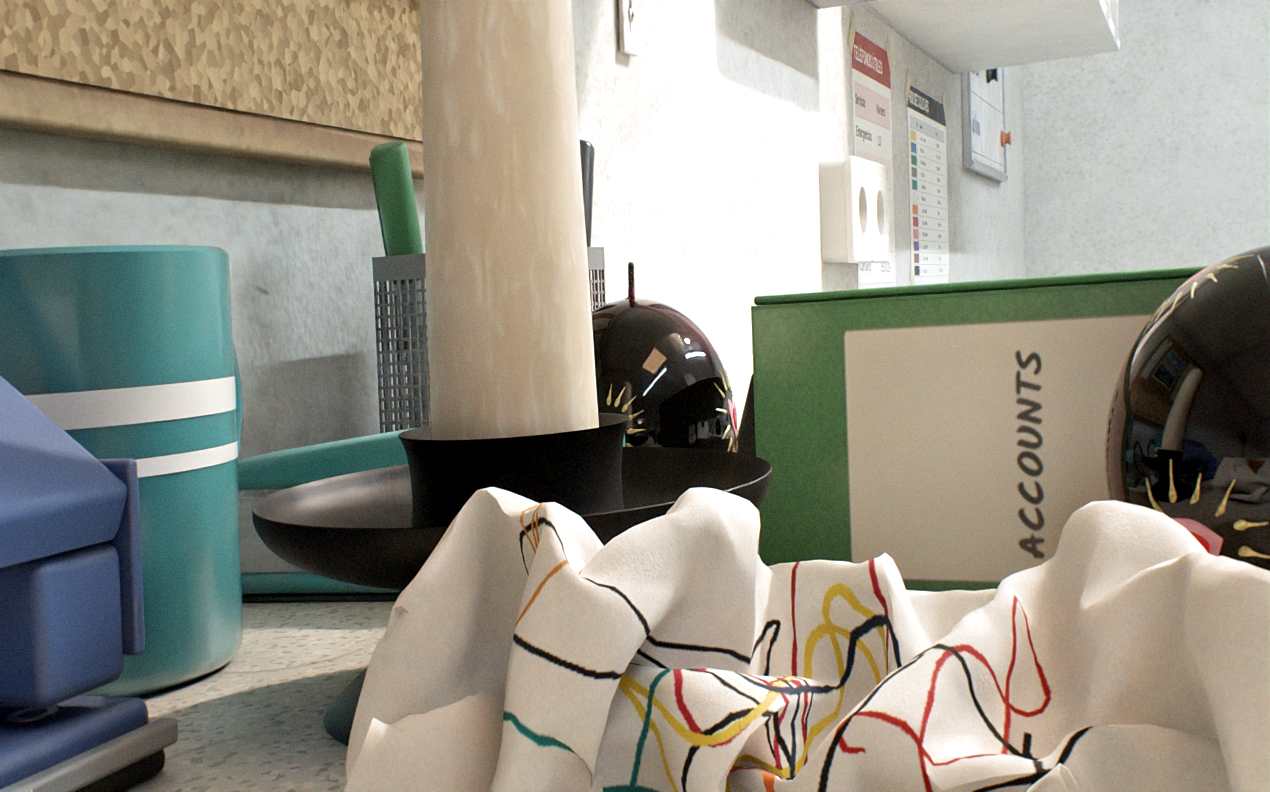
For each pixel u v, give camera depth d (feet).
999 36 6.178
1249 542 1.029
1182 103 9.586
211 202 1.786
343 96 1.963
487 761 0.740
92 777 0.959
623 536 0.705
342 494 1.296
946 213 6.932
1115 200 9.776
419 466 1.124
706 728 0.687
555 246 1.110
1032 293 1.334
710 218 3.600
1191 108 9.566
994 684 0.706
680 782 0.692
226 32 1.734
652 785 0.720
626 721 0.715
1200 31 9.526
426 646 0.754
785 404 1.435
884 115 5.613
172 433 1.271
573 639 0.675
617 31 3.044
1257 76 9.406
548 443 1.085
